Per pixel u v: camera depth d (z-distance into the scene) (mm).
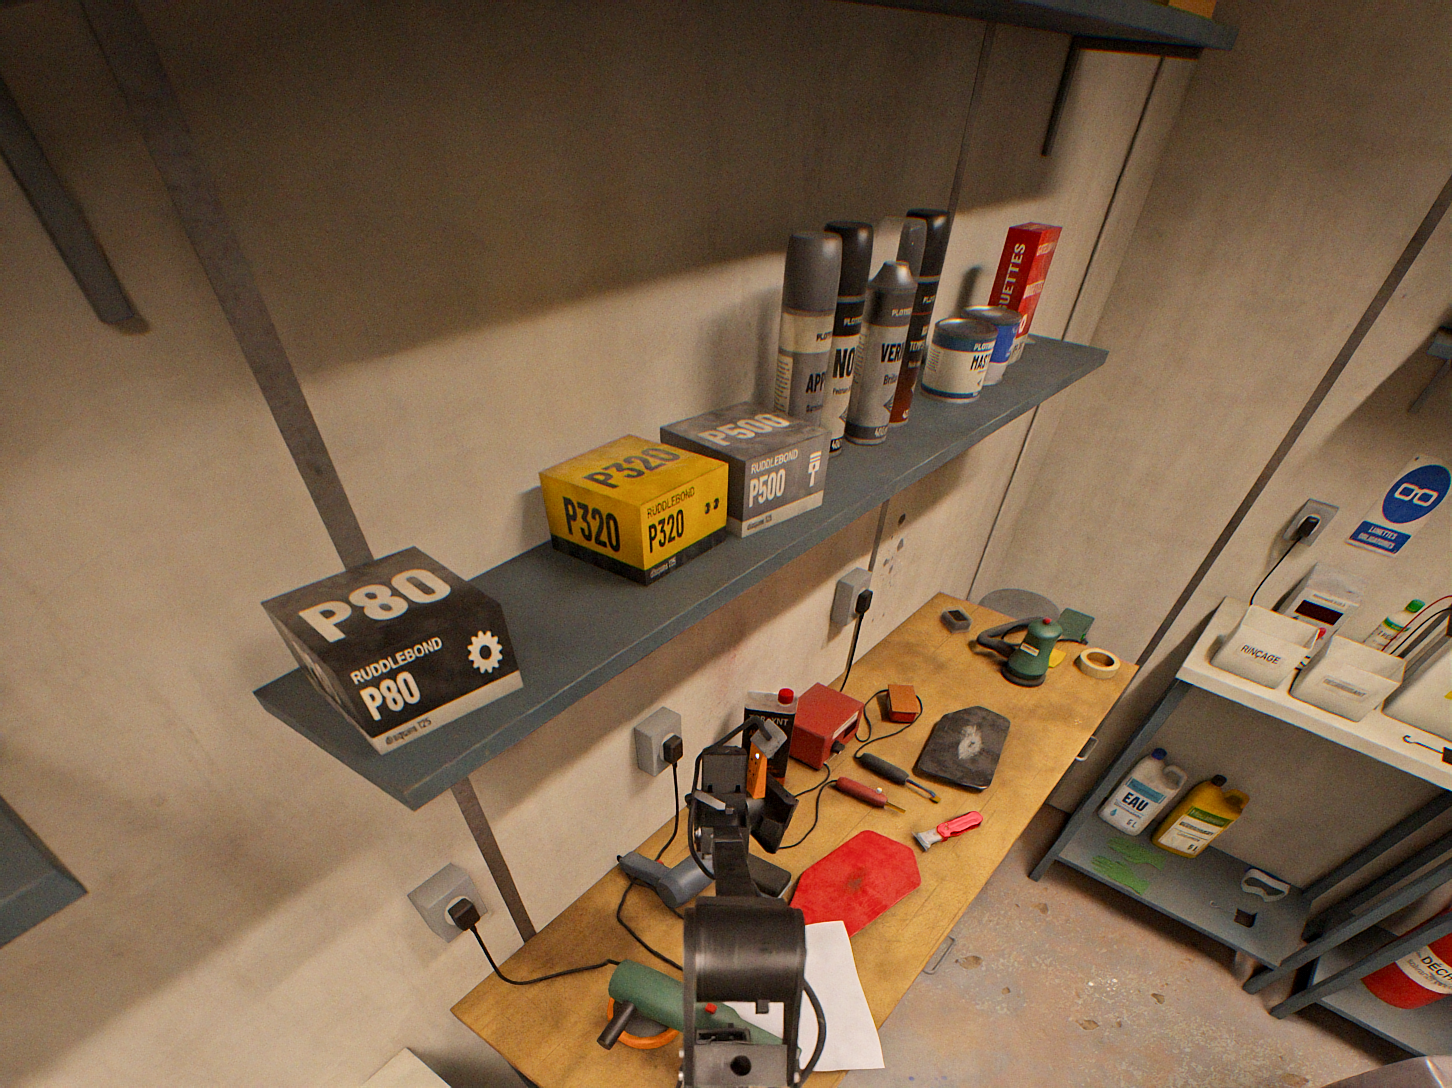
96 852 486
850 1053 955
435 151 394
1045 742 1345
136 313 339
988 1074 1913
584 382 575
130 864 511
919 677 1466
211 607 454
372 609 442
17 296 302
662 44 452
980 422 845
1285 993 2070
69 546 375
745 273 637
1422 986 1761
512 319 495
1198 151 1183
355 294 410
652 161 501
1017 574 2005
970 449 1323
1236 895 2085
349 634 425
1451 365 1095
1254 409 1411
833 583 1190
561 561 620
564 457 606
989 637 1476
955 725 1336
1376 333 1212
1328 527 1473
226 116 318
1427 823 1763
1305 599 1457
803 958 358
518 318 498
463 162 409
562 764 875
